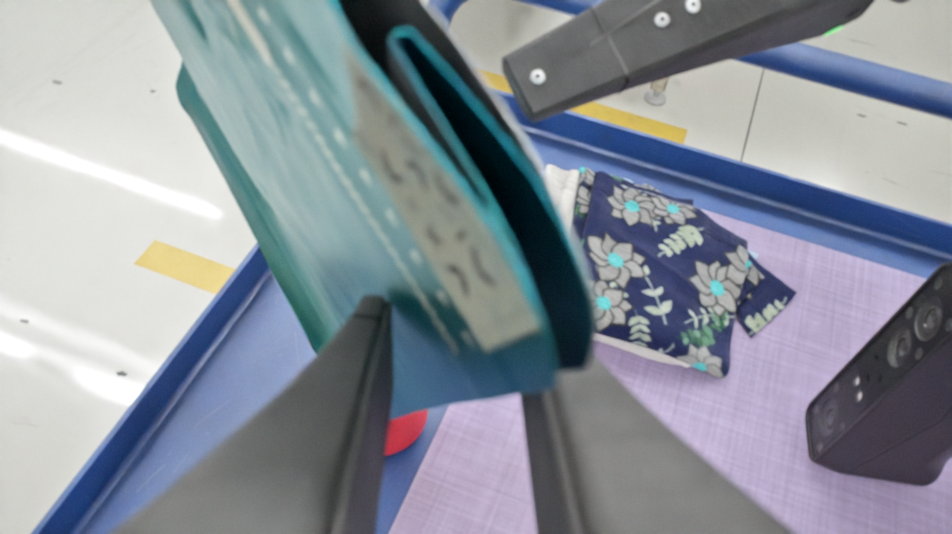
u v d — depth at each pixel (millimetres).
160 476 477
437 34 69
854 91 646
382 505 475
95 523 456
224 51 136
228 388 519
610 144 688
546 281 80
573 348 76
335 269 167
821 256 629
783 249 631
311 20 79
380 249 112
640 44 200
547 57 202
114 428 463
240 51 123
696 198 666
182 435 495
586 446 87
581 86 200
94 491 460
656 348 534
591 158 689
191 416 504
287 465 83
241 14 107
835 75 640
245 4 103
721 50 206
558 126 694
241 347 540
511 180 71
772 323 582
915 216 628
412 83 67
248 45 115
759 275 601
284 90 108
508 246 66
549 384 71
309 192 140
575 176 625
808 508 490
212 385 520
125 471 478
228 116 179
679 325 541
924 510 495
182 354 507
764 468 506
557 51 202
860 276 618
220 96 173
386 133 76
